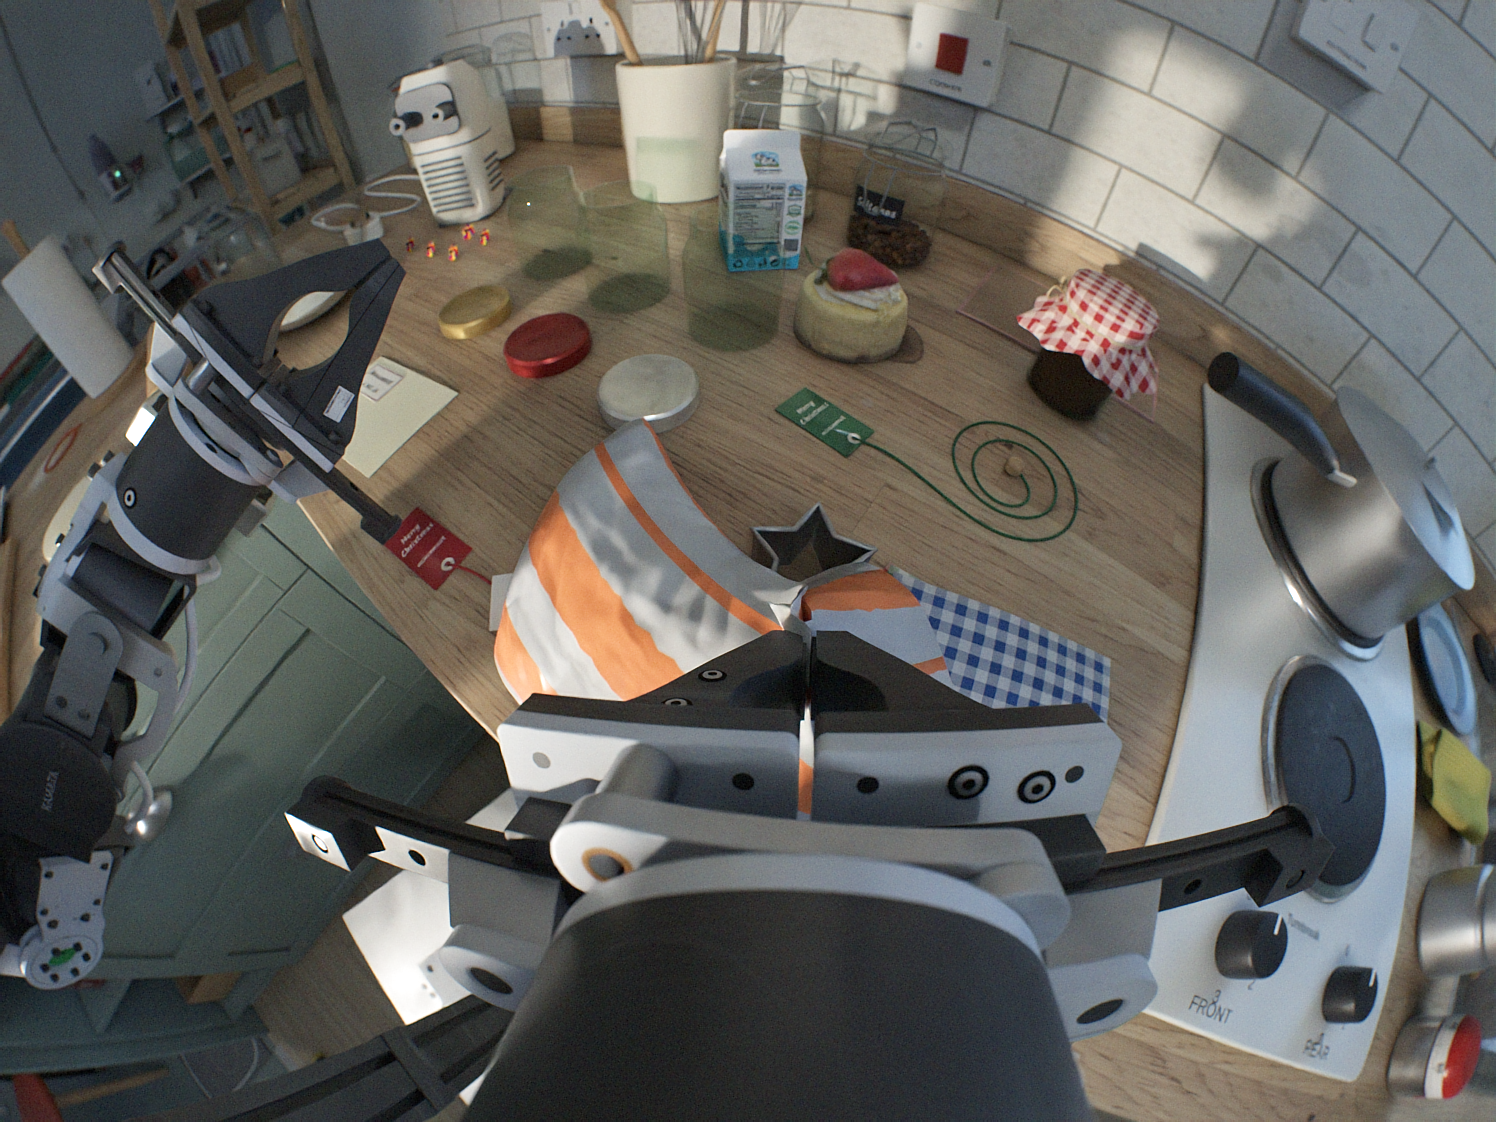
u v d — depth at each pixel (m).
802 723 0.134
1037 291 0.412
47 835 0.073
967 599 0.245
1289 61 0.143
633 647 0.164
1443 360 0.179
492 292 0.366
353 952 0.762
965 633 0.235
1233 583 0.245
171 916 0.363
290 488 0.166
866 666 0.110
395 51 0.624
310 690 0.534
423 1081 0.184
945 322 0.371
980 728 0.063
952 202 0.440
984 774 0.059
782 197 0.343
